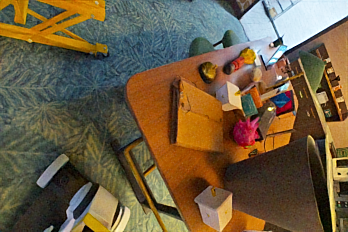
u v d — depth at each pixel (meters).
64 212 0.808
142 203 1.204
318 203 0.453
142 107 0.449
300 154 0.395
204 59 0.704
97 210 0.527
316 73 0.769
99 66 1.297
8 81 0.899
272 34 5.634
